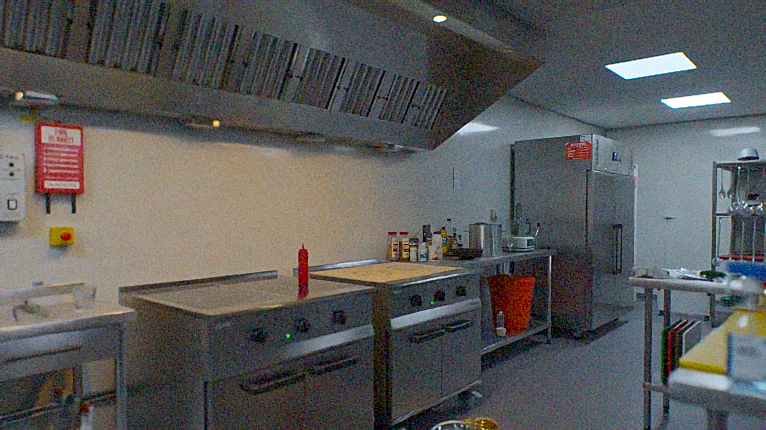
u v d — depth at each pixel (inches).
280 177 126.60
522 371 161.68
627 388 146.11
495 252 165.95
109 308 79.56
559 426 120.59
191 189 109.18
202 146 110.93
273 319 83.78
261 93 111.90
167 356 83.18
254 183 120.97
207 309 78.70
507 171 213.79
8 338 66.28
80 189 91.35
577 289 197.15
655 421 123.32
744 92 207.94
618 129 297.99
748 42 145.66
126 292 95.04
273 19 103.90
